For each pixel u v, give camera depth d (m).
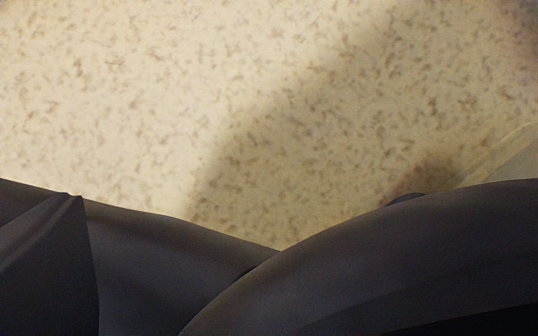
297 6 0.230
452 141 0.234
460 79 0.233
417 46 0.232
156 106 0.228
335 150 0.231
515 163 0.235
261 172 0.230
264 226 0.231
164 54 0.228
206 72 0.229
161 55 0.228
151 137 0.228
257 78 0.230
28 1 0.225
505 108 0.234
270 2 0.229
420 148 0.233
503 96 0.234
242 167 0.230
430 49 0.233
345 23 0.231
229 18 0.229
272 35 0.230
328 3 0.231
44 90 0.226
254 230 0.230
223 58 0.229
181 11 0.228
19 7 0.225
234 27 0.229
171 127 0.228
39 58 0.226
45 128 0.226
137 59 0.227
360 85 0.232
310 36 0.230
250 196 0.230
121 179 0.228
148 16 0.227
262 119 0.230
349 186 0.232
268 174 0.230
